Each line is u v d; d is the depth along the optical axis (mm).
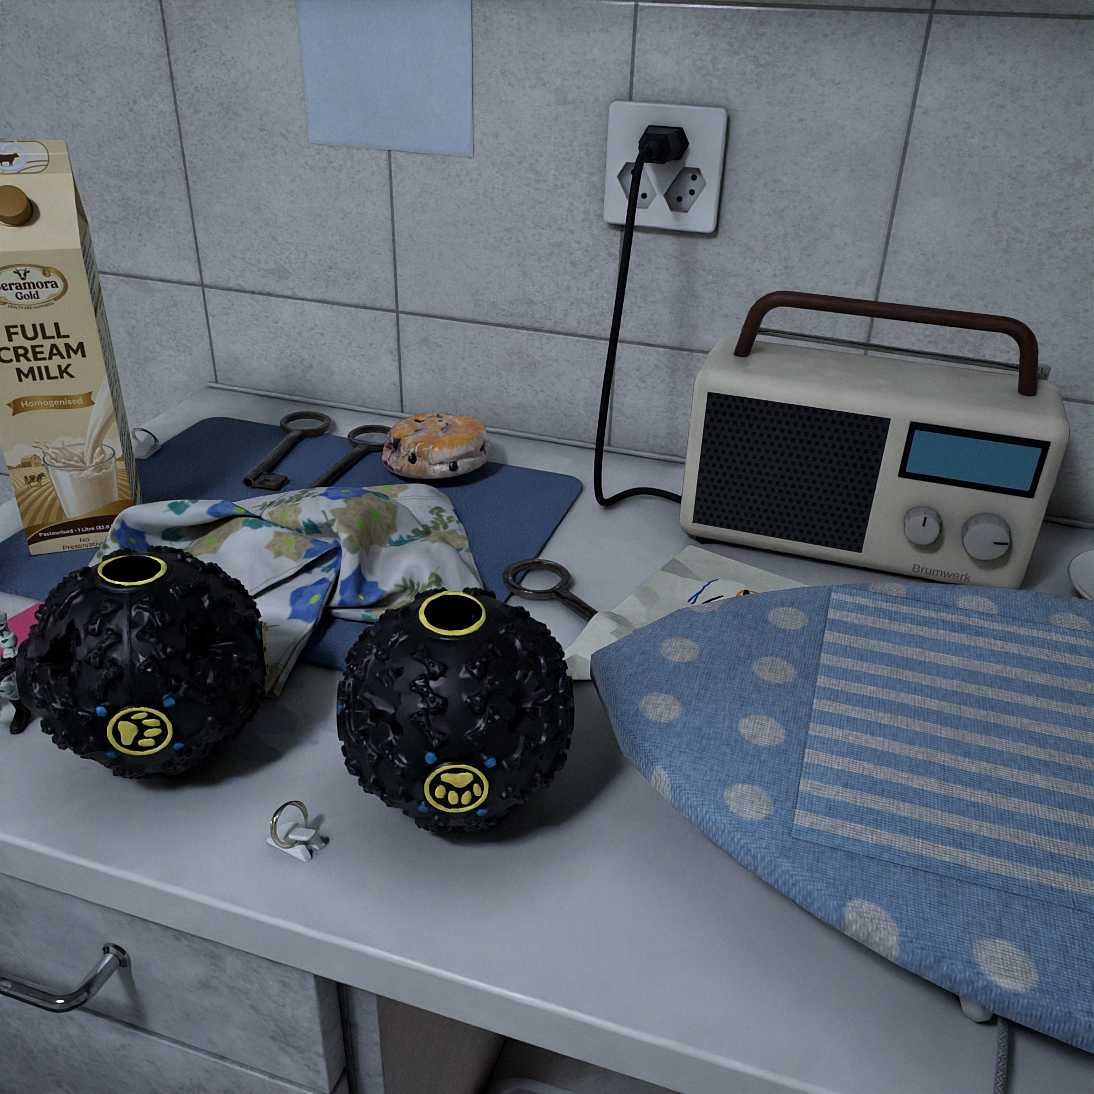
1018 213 708
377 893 466
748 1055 402
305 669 609
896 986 431
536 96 773
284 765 537
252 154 870
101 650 462
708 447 706
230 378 989
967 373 694
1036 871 406
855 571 726
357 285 897
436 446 787
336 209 869
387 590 647
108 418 678
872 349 716
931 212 725
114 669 461
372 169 842
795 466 692
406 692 443
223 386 990
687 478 726
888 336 774
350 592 641
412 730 440
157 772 530
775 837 420
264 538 672
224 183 891
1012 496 656
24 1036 627
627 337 841
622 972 433
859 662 525
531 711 460
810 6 689
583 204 800
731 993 425
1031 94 673
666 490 829
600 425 740
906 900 392
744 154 746
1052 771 457
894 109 702
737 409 686
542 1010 420
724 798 438
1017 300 734
